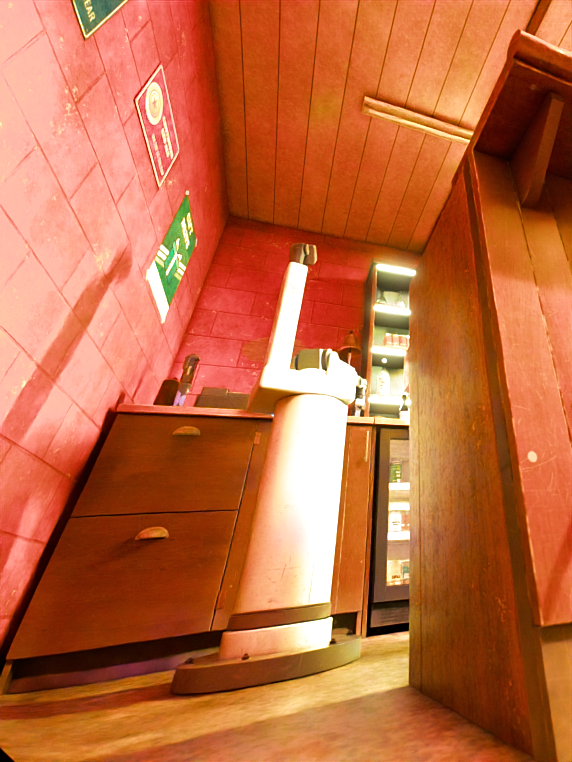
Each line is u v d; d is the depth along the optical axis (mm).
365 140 2817
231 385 2547
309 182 3065
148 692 1083
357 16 2205
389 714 643
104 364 1635
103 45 1300
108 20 1308
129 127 1521
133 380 1940
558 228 931
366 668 1028
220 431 1860
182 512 1740
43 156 1117
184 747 611
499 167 981
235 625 1127
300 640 1113
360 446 2059
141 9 1487
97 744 673
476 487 669
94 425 1647
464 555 669
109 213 1480
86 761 589
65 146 1195
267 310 2922
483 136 956
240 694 914
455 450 778
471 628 608
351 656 1132
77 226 1309
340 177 3052
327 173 3013
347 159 2929
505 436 607
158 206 1883
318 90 2511
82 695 1161
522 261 812
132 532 1565
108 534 1540
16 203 1051
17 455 1229
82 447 1587
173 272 2217
